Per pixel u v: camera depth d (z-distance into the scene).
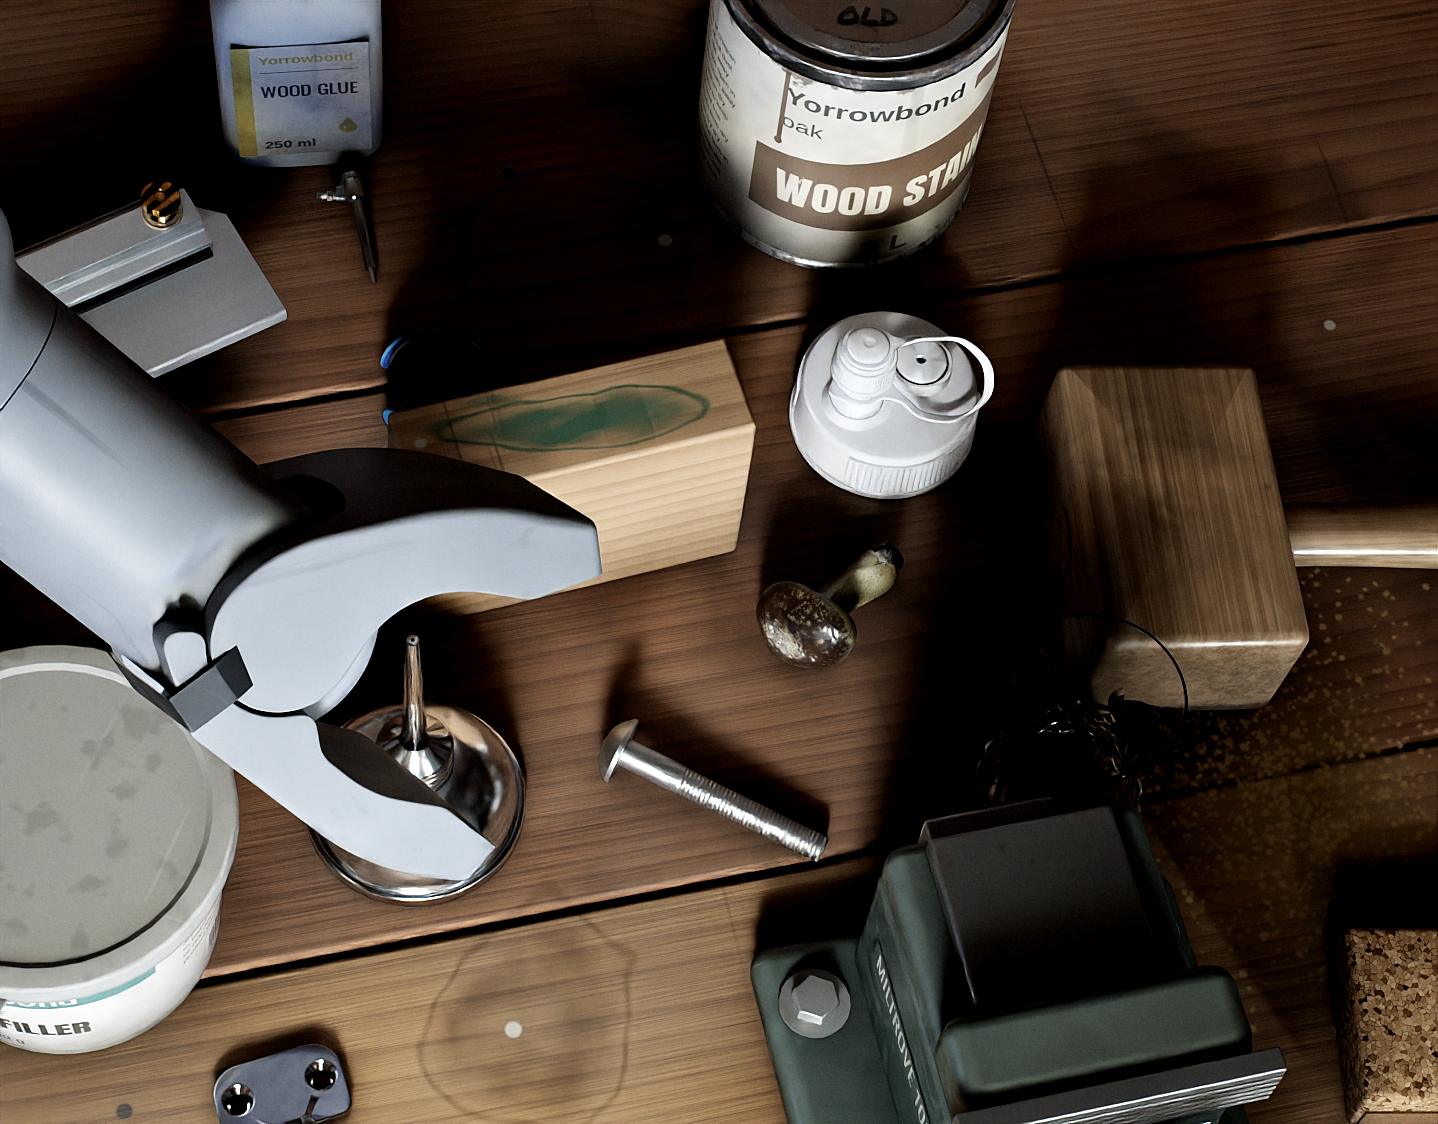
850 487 1.164
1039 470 1.155
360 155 1.215
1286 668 1.104
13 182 1.204
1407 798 1.124
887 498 1.166
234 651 0.859
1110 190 1.242
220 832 0.989
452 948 1.069
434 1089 1.045
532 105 1.240
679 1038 1.060
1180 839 1.109
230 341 1.148
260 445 1.157
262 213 1.206
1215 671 1.101
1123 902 0.968
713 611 1.139
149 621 0.862
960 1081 0.921
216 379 1.169
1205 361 1.206
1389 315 1.223
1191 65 1.274
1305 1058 1.074
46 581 0.859
